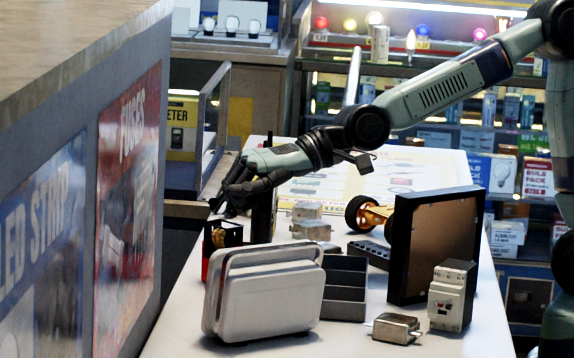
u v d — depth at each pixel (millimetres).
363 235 2476
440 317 1980
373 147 2148
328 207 2630
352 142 2140
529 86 4521
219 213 2564
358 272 2159
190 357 1830
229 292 1844
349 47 4689
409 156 3125
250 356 1849
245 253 1854
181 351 1850
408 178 2909
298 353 1871
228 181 2111
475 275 2021
